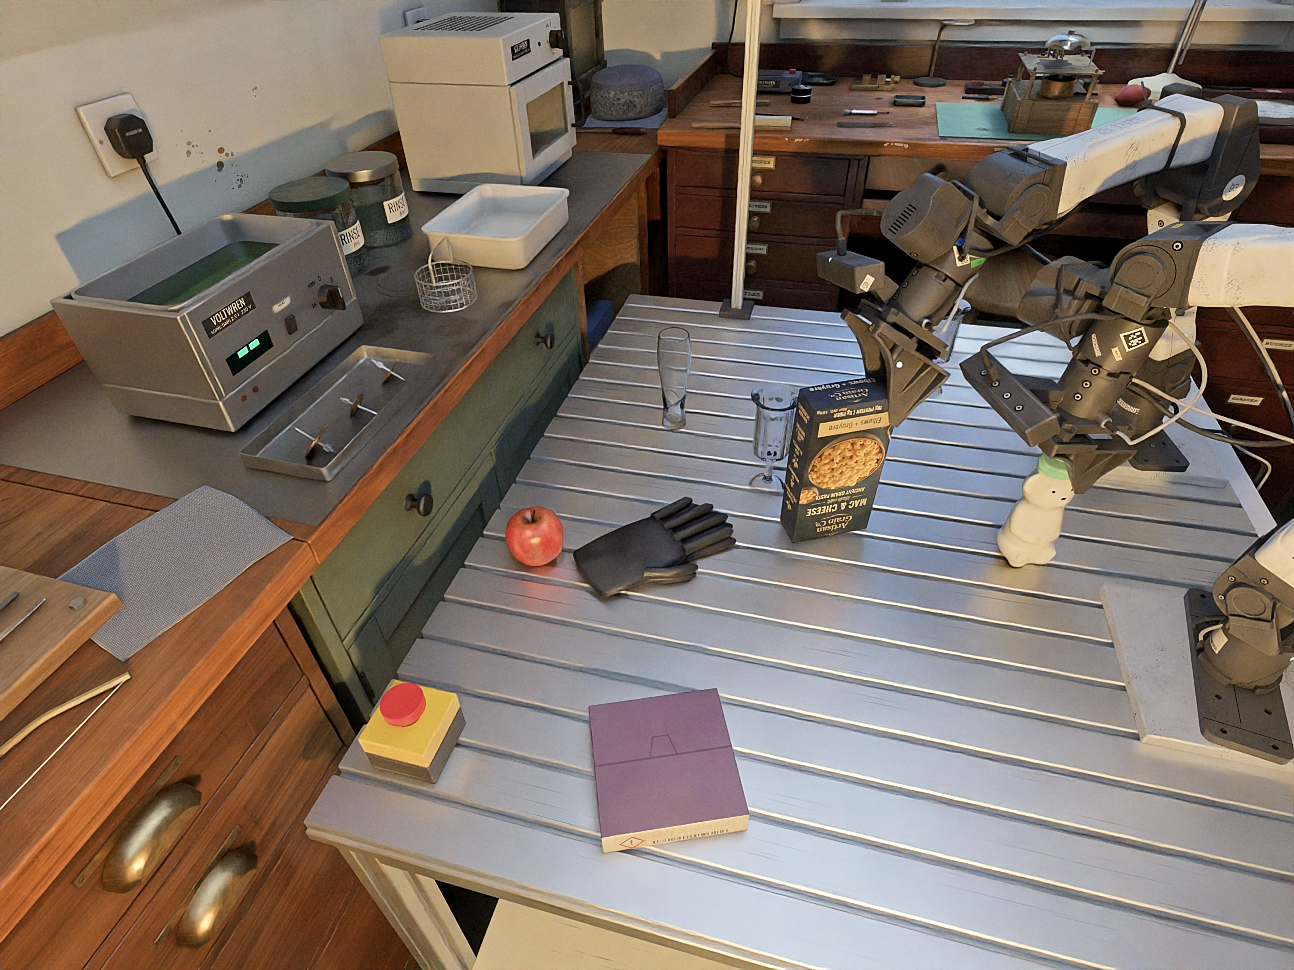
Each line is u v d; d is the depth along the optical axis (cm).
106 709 55.5
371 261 119.8
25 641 58.5
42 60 88.3
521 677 77.3
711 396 117.6
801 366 123.8
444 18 141.1
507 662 78.8
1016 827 63.7
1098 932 57.3
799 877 61.1
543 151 142.2
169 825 58.9
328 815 66.4
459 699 75.4
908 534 92.0
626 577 85.1
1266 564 63.8
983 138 145.6
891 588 85.2
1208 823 63.5
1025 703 73.1
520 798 67.1
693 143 157.8
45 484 77.0
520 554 86.0
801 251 171.3
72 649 59.4
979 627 80.5
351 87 141.0
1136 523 92.3
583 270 178.3
